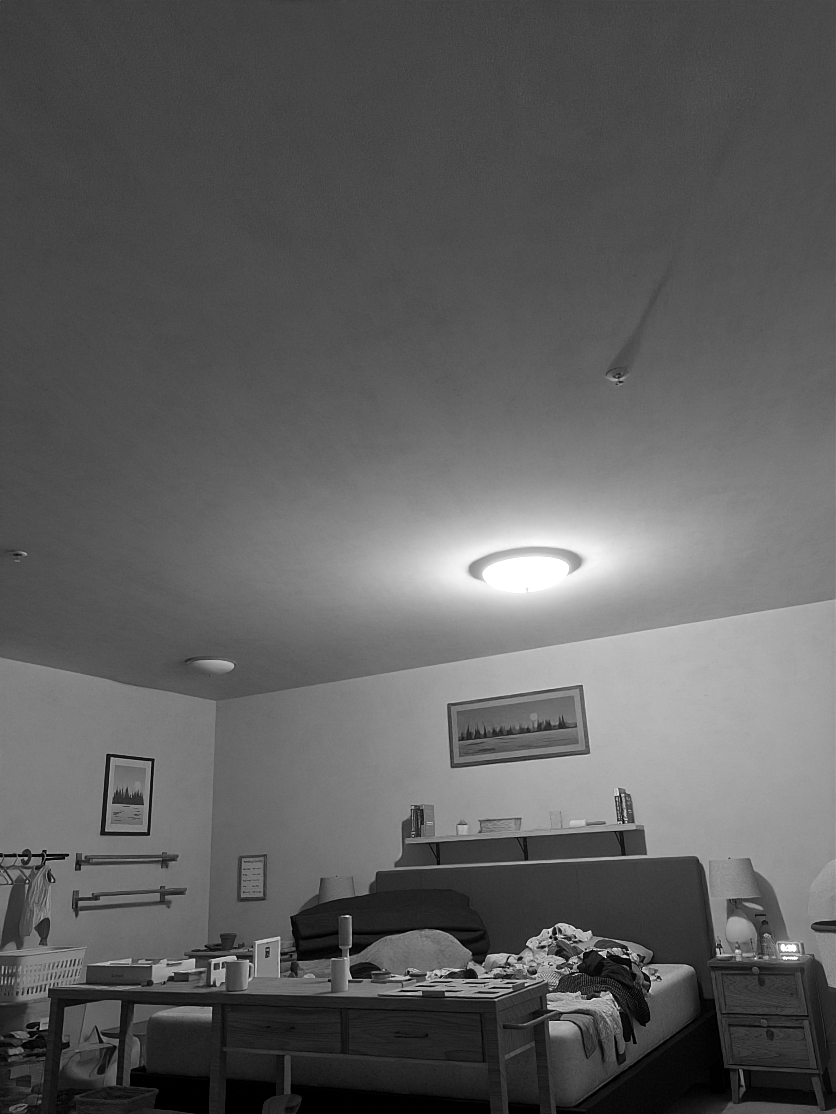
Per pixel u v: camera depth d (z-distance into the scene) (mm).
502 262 2056
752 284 2178
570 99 1626
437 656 5824
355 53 1515
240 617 4748
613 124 1686
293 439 2842
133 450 2865
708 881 4851
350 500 3327
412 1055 2691
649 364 2508
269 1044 2936
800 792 4752
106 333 2251
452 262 2048
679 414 2799
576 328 2323
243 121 1640
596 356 2456
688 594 4715
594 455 3053
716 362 2514
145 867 5985
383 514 3472
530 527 3676
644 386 2624
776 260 2094
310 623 4924
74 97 1574
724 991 4321
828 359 2526
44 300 2113
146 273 2036
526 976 3895
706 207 1912
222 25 1454
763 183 1852
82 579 4046
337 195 1830
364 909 5081
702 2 1453
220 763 6742
